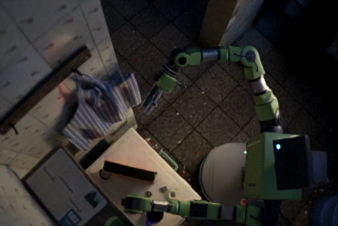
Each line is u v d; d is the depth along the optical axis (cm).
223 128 245.7
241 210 119.9
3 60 59.5
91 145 167.7
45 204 96.5
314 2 293.0
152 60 260.2
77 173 100.8
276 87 260.1
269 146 118.9
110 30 266.9
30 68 70.5
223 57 119.4
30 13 56.1
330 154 244.3
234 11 189.5
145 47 263.6
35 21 59.3
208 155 212.5
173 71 116.1
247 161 138.8
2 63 60.0
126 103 156.3
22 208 81.7
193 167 234.7
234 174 209.3
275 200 115.7
